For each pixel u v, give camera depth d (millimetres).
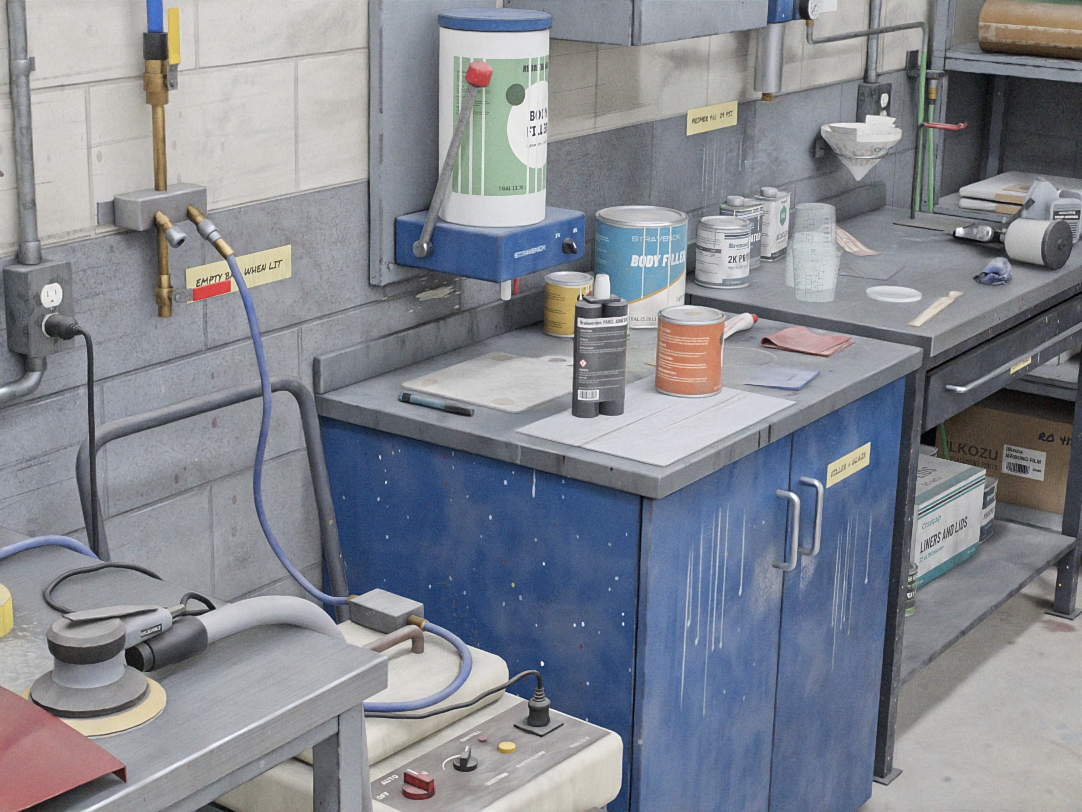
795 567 3121
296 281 2917
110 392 2641
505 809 2374
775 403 2985
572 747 2514
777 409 2955
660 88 3682
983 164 5084
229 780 1929
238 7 2706
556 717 2597
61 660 1885
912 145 4702
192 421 2786
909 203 4751
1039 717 3984
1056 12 4448
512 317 3377
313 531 3062
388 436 2943
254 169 2795
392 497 2967
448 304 3248
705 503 2820
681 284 3443
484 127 2921
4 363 2476
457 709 2552
